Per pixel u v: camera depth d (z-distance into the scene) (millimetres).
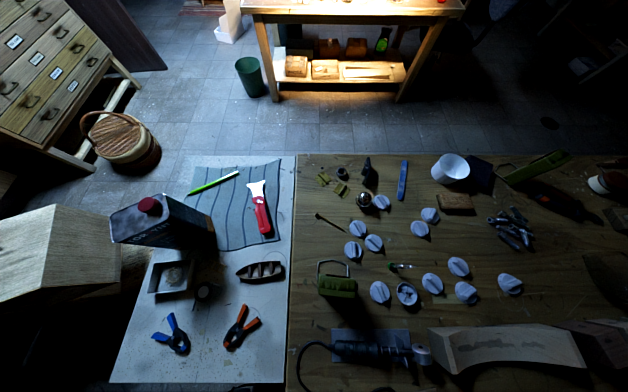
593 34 1987
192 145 1614
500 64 2105
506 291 468
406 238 525
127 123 1409
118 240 352
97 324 1085
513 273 489
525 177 543
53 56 1242
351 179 600
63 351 1033
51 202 1391
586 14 2018
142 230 358
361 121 1741
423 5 1143
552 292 472
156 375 416
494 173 613
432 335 417
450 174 603
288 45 1760
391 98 1869
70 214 797
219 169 633
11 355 996
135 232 358
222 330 451
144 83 1933
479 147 1628
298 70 1650
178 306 470
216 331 450
